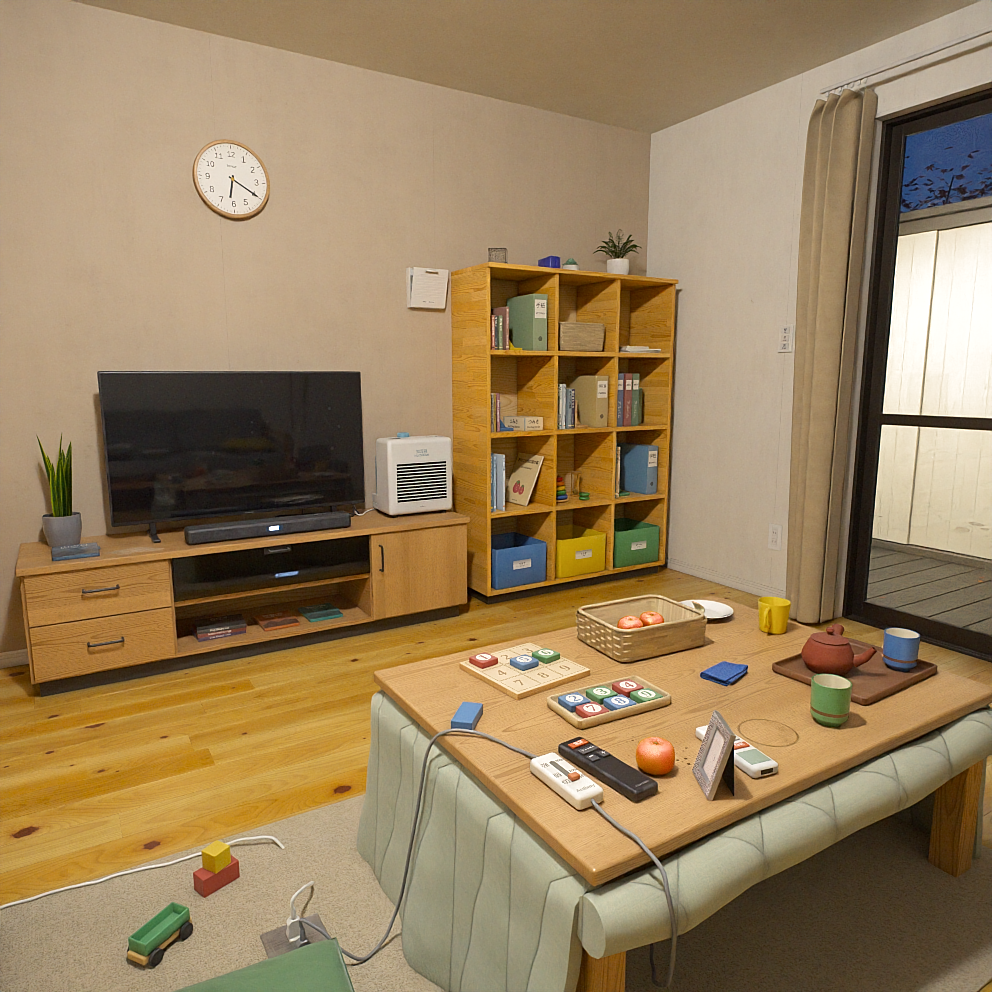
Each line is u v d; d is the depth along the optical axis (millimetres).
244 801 1784
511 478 3575
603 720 1309
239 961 1289
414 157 3141
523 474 3500
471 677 1519
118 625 2413
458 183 3266
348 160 2996
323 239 2988
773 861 1037
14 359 2499
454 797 1217
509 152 3377
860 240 2815
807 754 1207
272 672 2564
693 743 1244
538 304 3228
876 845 1604
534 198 3482
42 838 1642
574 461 3816
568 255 3630
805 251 2905
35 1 2391
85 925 1374
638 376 3592
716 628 1812
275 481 2863
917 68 2641
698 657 1625
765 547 3401
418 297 3191
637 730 1290
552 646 1693
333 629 2868
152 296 2692
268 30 2649
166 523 2828
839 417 2893
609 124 3641
